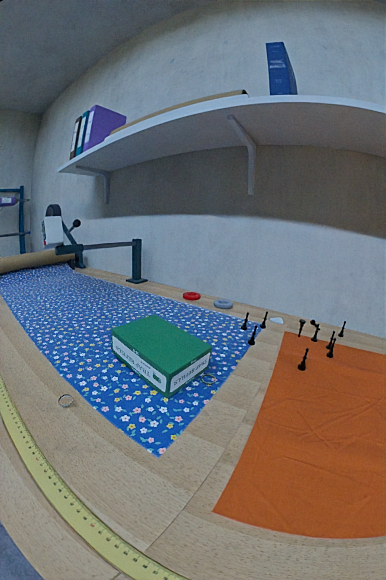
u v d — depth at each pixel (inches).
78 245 23.66
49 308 20.94
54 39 14.81
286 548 3.03
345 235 19.20
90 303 23.60
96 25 15.37
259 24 12.30
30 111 46.20
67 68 29.72
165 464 6.93
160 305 24.73
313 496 4.95
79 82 36.18
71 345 14.66
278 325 21.30
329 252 20.70
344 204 18.32
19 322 16.73
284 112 12.85
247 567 2.55
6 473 4.14
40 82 31.26
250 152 21.25
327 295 21.91
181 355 11.62
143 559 2.81
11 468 4.50
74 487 4.98
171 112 17.59
